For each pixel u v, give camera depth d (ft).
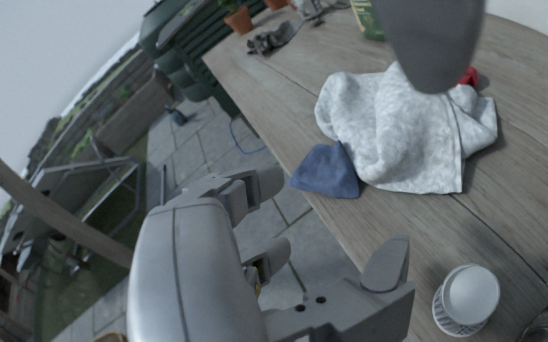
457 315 0.520
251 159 6.344
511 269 0.618
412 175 0.987
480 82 1.085
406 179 0.994
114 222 8.182
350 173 1.083
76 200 8.077
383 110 1.076
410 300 0.263
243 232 5.082
